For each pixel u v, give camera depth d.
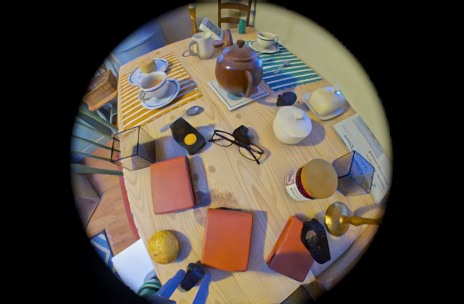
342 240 0.237
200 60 0.449
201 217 0.261
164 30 0.895
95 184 1.008
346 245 0.232
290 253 0.210
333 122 0.352
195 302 0.119
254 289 0.209
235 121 0.342
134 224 0.903
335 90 0.295
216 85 0.378
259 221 0.260
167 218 0.259
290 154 0.312
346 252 0.219
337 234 0.235
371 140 0.327
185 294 0.202
